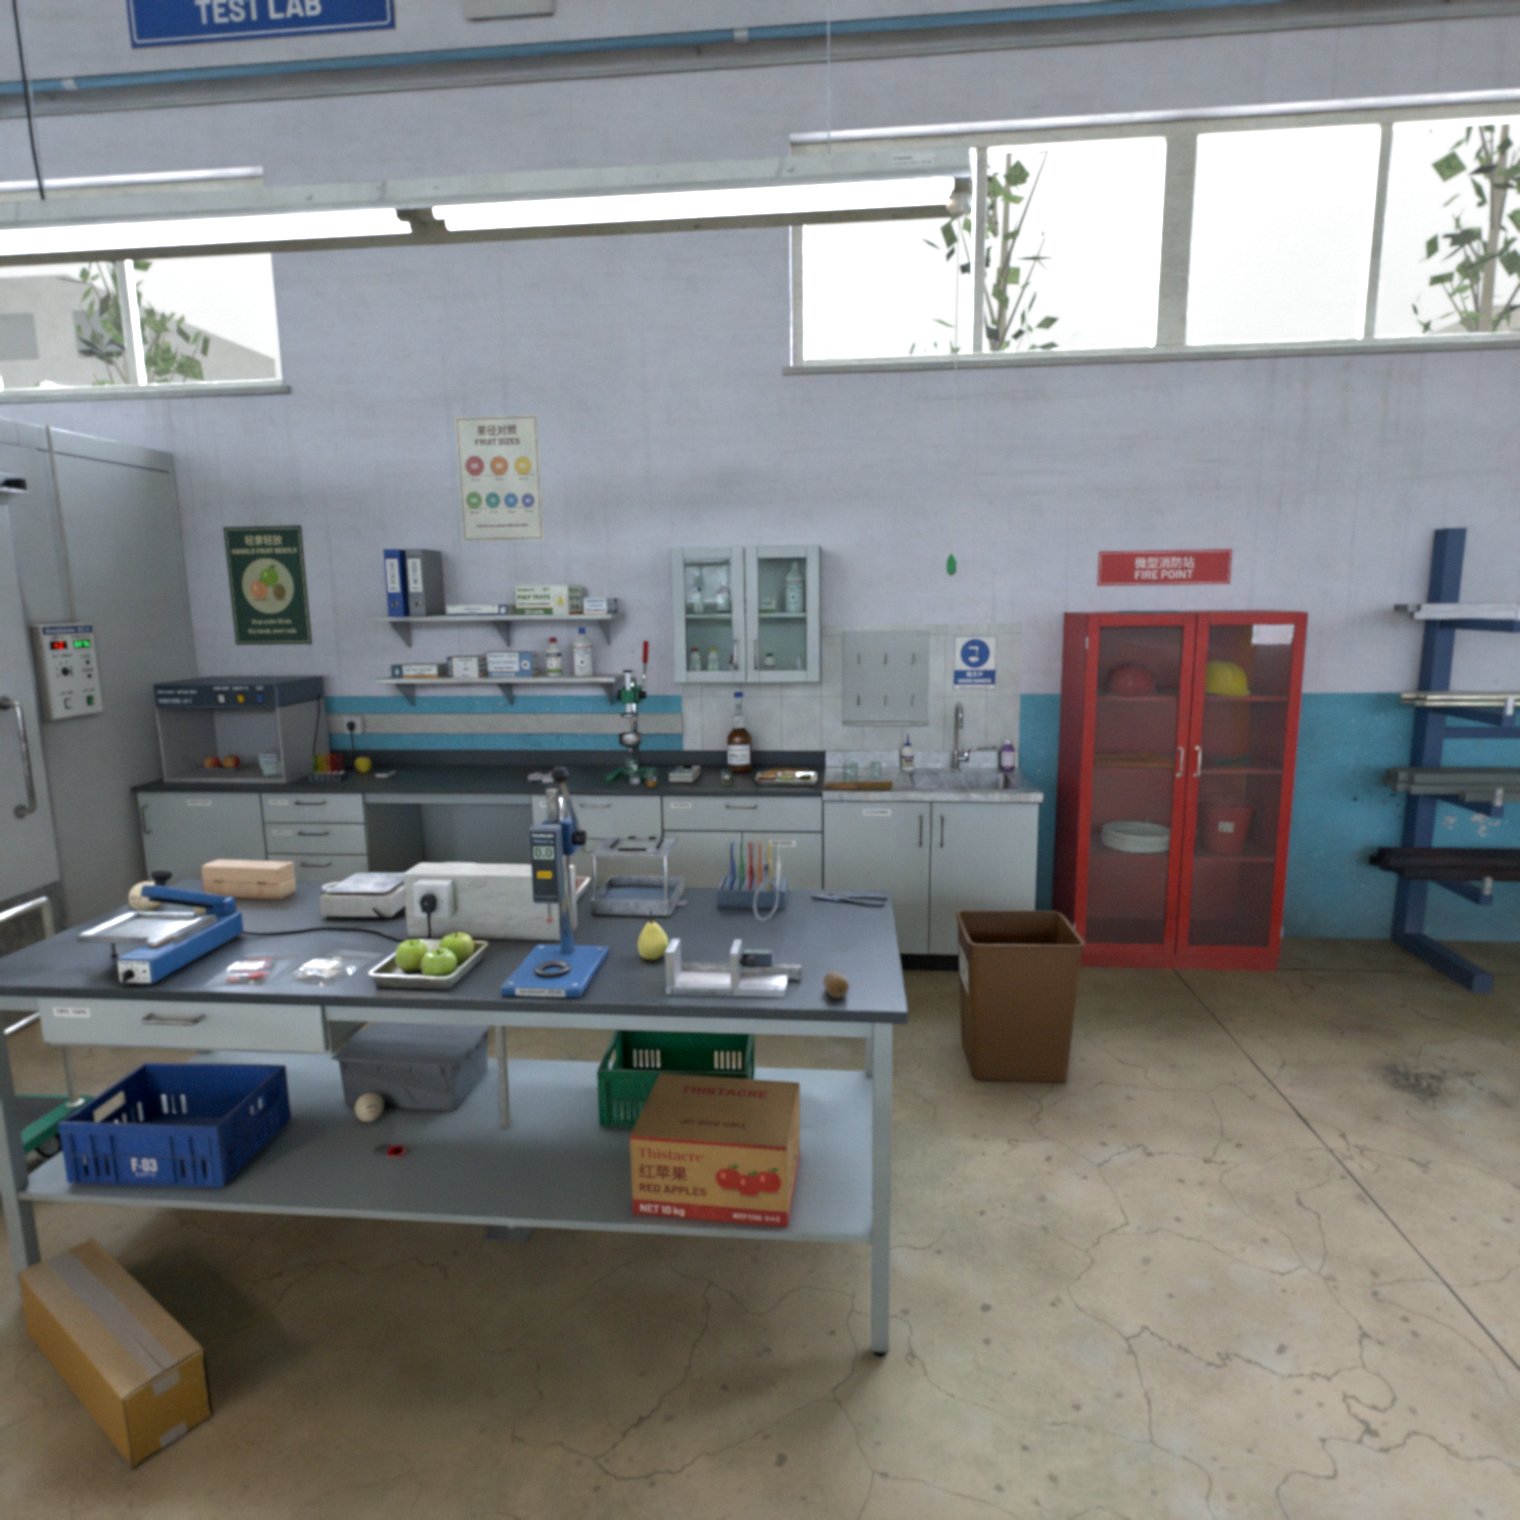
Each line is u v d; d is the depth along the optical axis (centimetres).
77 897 415.5
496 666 457.4
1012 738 456.6
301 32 433.2
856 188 200.8
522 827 486.4
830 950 227.4
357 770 474.0
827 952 226.2
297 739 453.6
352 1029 222.9
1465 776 410.9
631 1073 246.6
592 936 239.0
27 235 219.6
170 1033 214.8
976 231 431.2
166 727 449.8
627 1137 246.3
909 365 430.9
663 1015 199.0
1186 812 410.0
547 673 456.2
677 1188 212.8
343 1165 235.9
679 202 205.2
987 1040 325.5
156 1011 214.2
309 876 440.5
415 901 233.3
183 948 221.0
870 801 409.0
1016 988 320.7
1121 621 399.2
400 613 446.1
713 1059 275.8
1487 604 402.0
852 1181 226.6
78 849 416.0
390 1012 209.6
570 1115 257.1
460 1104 263.4
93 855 424.3
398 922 251.3
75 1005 216.0
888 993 202.6
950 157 199.0
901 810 408.0
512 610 452.6
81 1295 211.5
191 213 214.1
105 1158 237.7
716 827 417.4
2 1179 226.1
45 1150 289.8
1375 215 414.6
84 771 419.2
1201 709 402.1
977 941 352.1
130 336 477.2
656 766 473.4
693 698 468.5
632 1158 213.2
